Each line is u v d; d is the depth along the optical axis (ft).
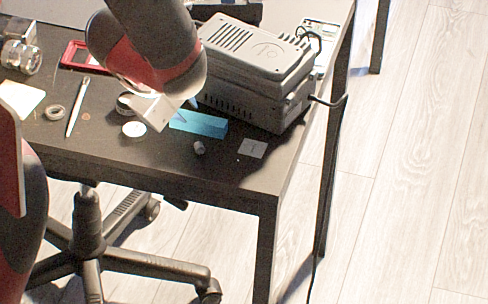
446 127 12.022
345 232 10.988
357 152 11.713
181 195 7.825
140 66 6.843
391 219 11.127
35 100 8.086
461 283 10.641
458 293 10.561
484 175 11.583
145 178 7.817
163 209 11.071
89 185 9.280
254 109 7.953
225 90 7.991
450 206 11.278
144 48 6.405
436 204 11.287
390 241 10.940
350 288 10.539
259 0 8.677
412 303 10.458
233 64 7.871
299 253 10.787
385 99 12.265
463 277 10.690
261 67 7.791
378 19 12.176
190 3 6.482
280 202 7.762
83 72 8.347
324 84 8.611
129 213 10.501
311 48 8.556
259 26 8.774
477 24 13.186
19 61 8.223
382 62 12.663
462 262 10.810
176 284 10.472
